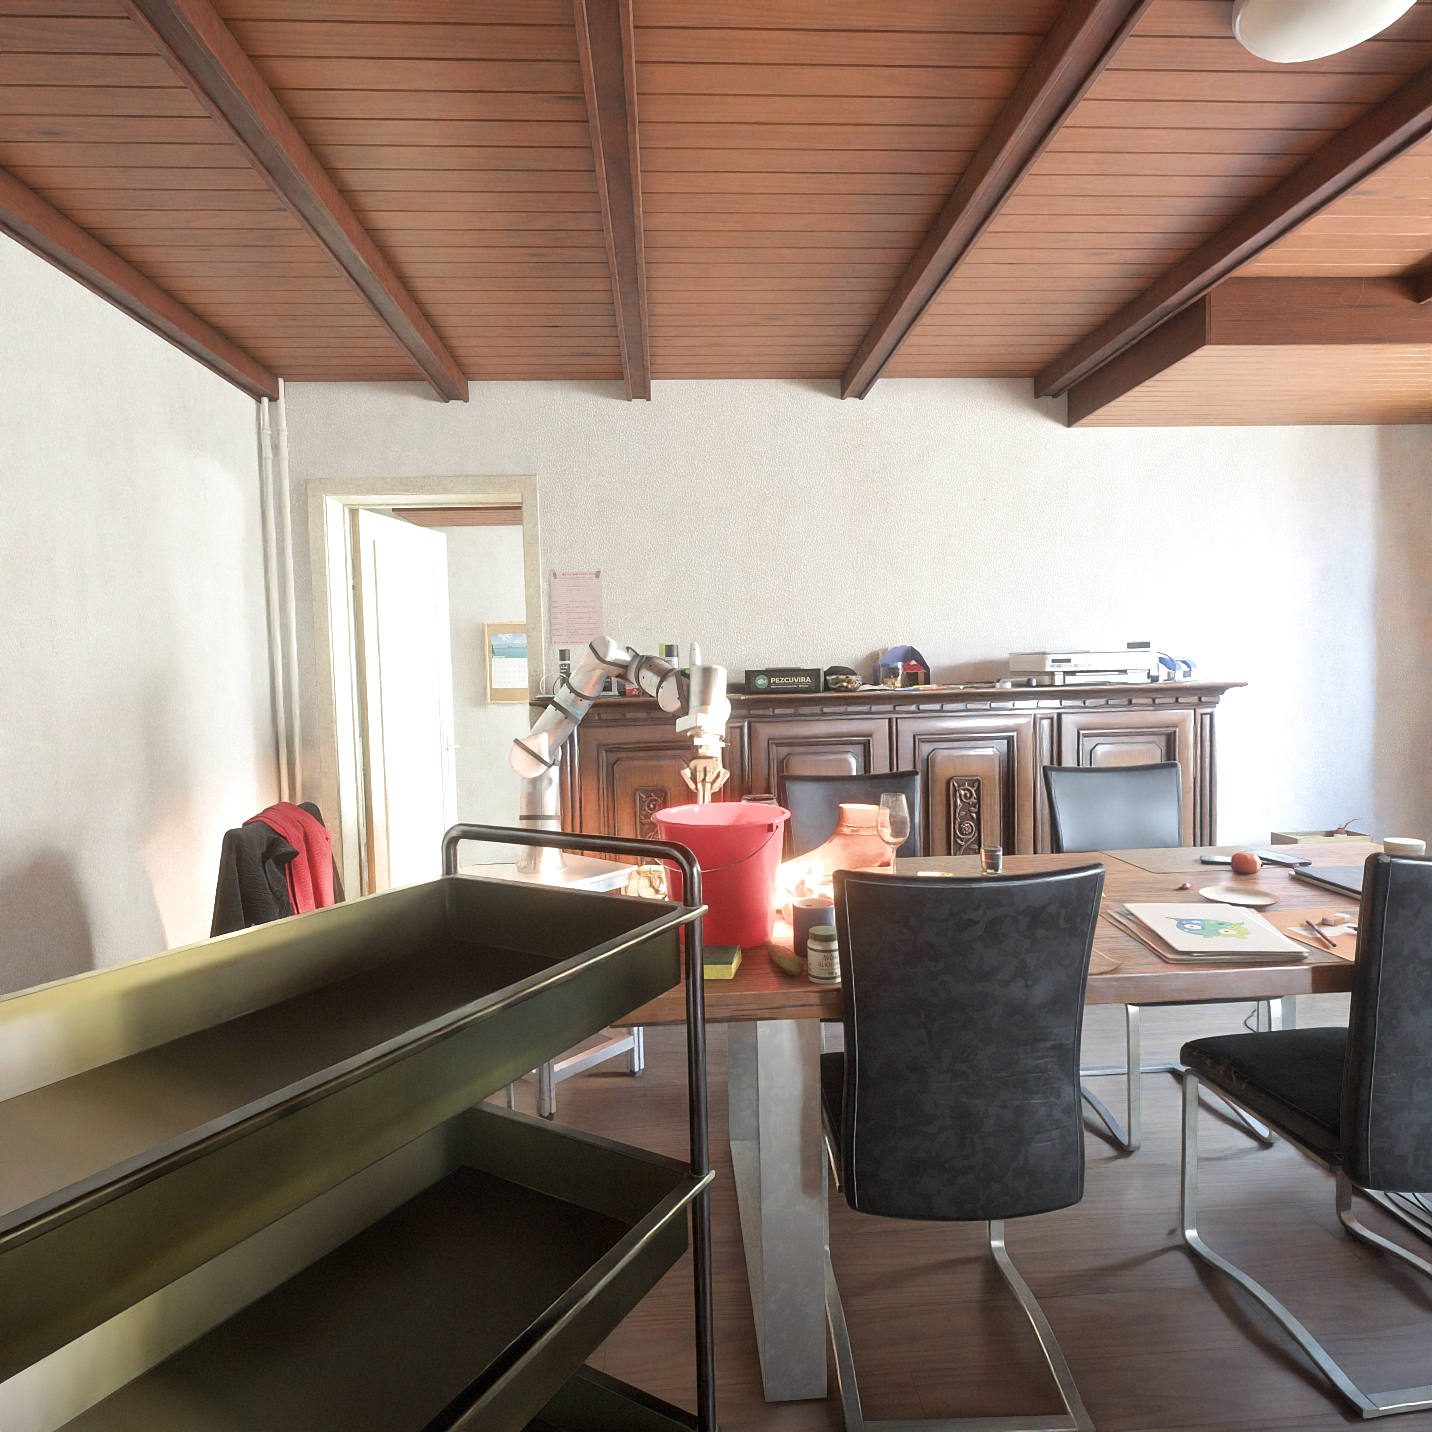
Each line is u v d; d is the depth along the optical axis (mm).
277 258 2479
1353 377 3130
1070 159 2090
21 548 2172
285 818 2148
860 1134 1471
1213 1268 1893
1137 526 3746
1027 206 2300
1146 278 2753
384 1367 1002
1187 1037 3050
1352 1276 1857
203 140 1931
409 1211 1294
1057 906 1403
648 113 1877
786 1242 1559
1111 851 2499
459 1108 838
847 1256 1961
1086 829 2738
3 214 2073
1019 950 1414
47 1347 547
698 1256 1194
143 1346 1003
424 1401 953
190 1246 622
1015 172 2005
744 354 3327
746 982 1532
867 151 2036
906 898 1392
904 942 1411
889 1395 1584
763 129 1943
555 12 1584
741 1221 2073
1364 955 1480
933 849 3304
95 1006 960
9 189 2032
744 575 3655
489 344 3161
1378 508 3806
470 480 3554
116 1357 979
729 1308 1811
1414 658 3850
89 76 1720
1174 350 2926
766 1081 1542
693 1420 1233
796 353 3330
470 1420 820
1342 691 3837
